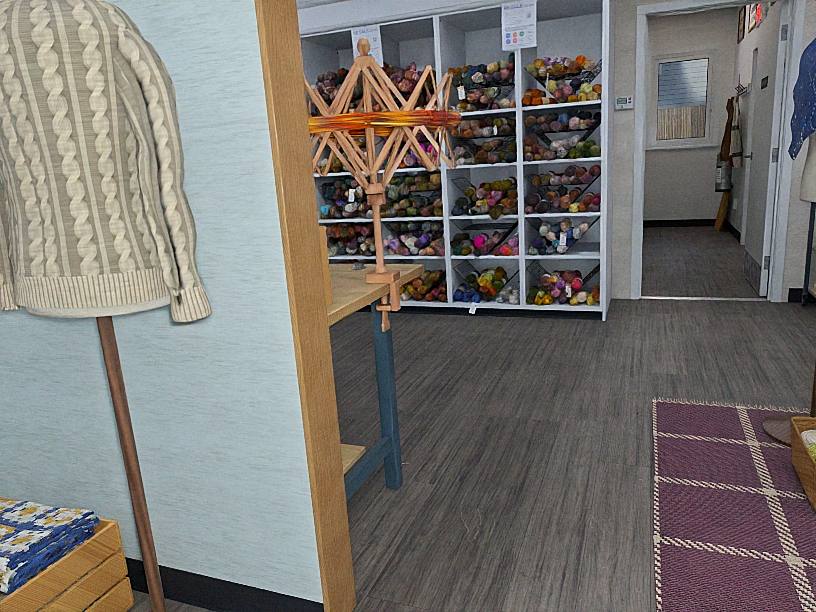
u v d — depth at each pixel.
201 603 1.632
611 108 4.118
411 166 4.576
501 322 4.216
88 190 1.032
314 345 1.364
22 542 1.441
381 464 2.344
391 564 1.758
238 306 1.349
